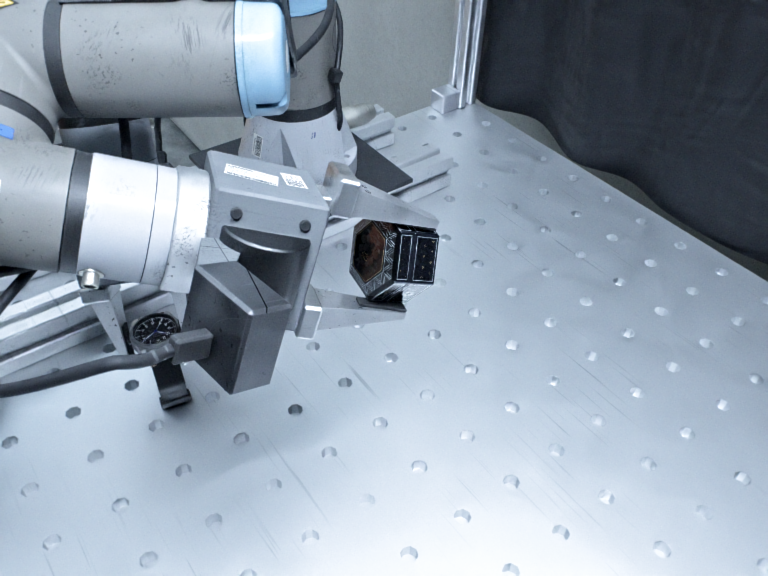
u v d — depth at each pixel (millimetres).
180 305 559
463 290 711
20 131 337
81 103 364
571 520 530
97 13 349
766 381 634
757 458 574
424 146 831
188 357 292
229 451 567
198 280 301
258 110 377
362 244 436
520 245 766
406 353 648
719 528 528
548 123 940
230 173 366
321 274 724
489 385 623
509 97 964
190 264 355
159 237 346
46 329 614
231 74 356
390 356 651
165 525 519
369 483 549
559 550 512
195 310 305
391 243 414
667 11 730
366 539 515
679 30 728
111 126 493
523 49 915
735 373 640
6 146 327
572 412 603
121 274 355
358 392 613
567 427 592
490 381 626
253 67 355
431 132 932
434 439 580
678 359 651
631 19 753
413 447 574
